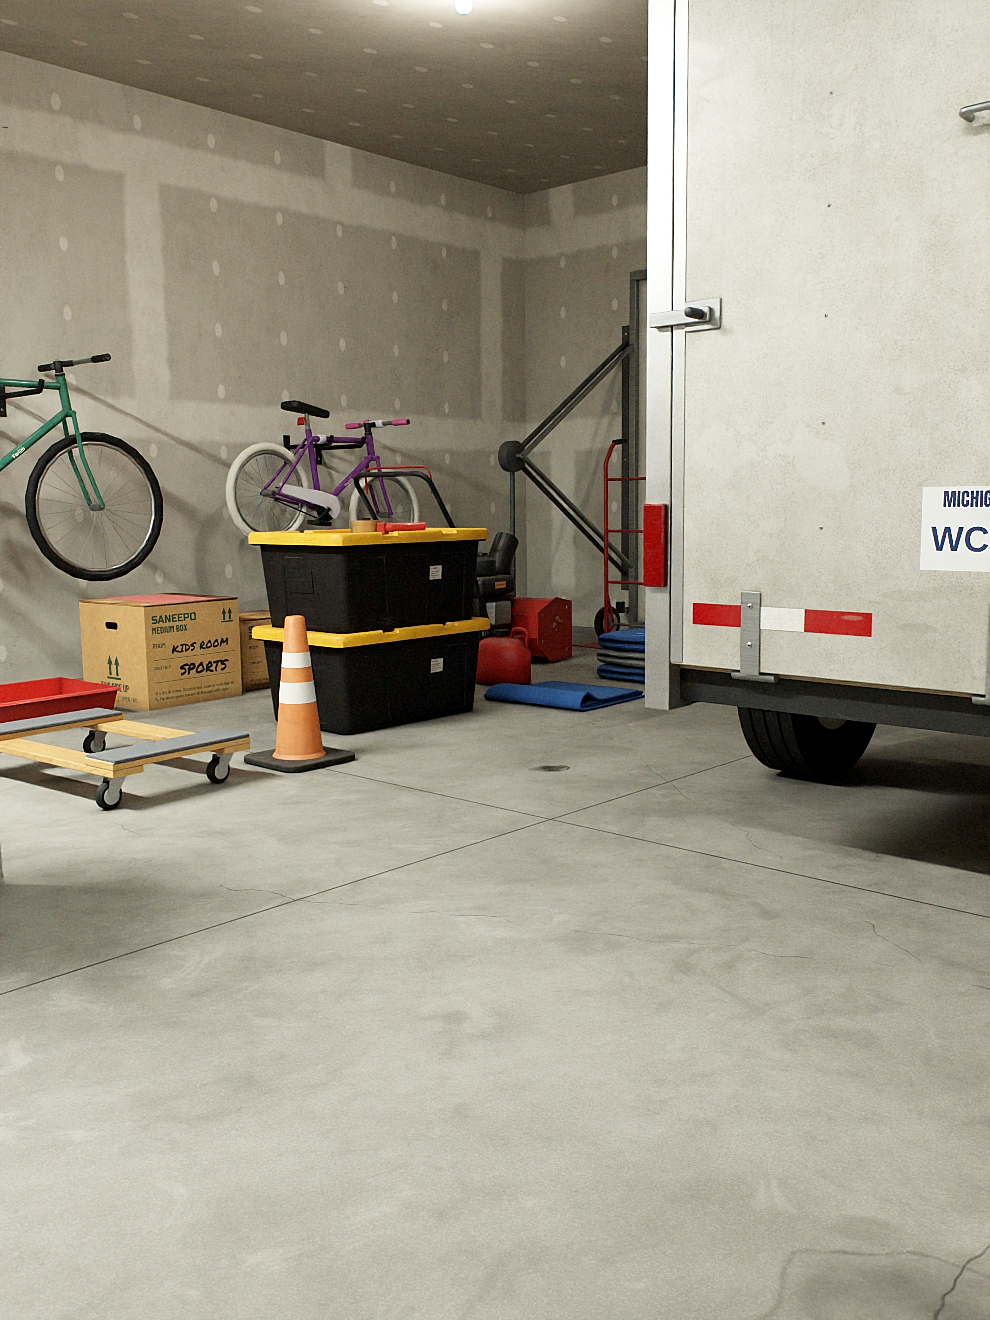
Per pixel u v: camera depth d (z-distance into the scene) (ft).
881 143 7.007
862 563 7.360
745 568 7.920
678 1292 3.989
